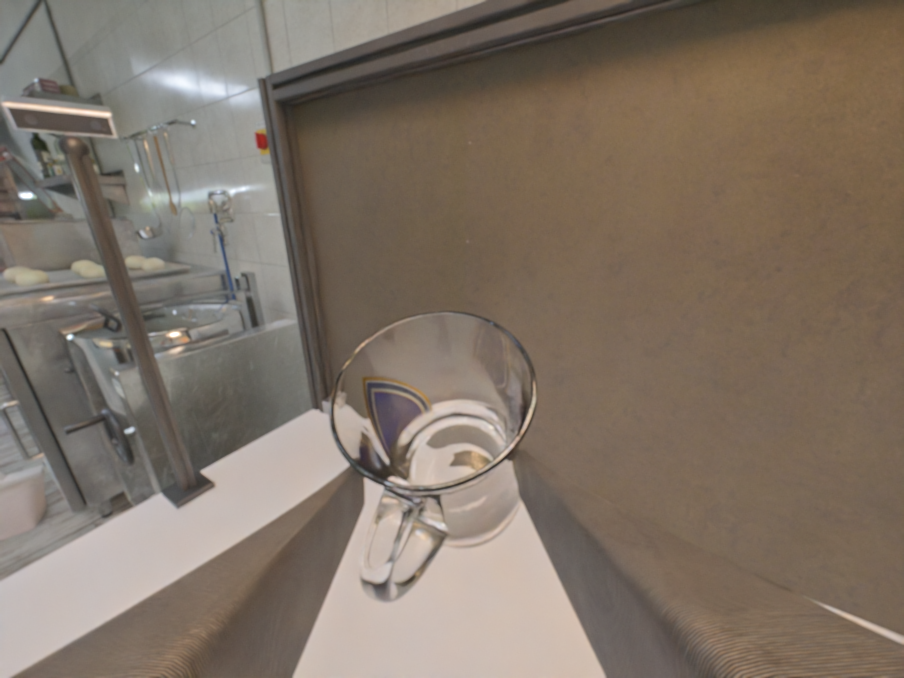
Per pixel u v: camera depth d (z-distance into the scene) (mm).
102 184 2055
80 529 1449
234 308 1239
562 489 84
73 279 1465
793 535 432
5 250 1602
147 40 1504
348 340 779
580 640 403
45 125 417
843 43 304
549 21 378
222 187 1504
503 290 543
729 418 431
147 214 2055
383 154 587
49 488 1666
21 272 1304
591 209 445
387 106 557
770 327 385
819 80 317
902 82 294
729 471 449
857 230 331
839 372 366
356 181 635
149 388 540
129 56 1633
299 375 1303
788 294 369
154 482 1007
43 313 1226
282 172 674
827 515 408
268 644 55
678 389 452
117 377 881
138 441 966
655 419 478
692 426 456
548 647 397
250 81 1205
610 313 469
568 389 533
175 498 594
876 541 391
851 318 350
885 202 317
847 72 307
